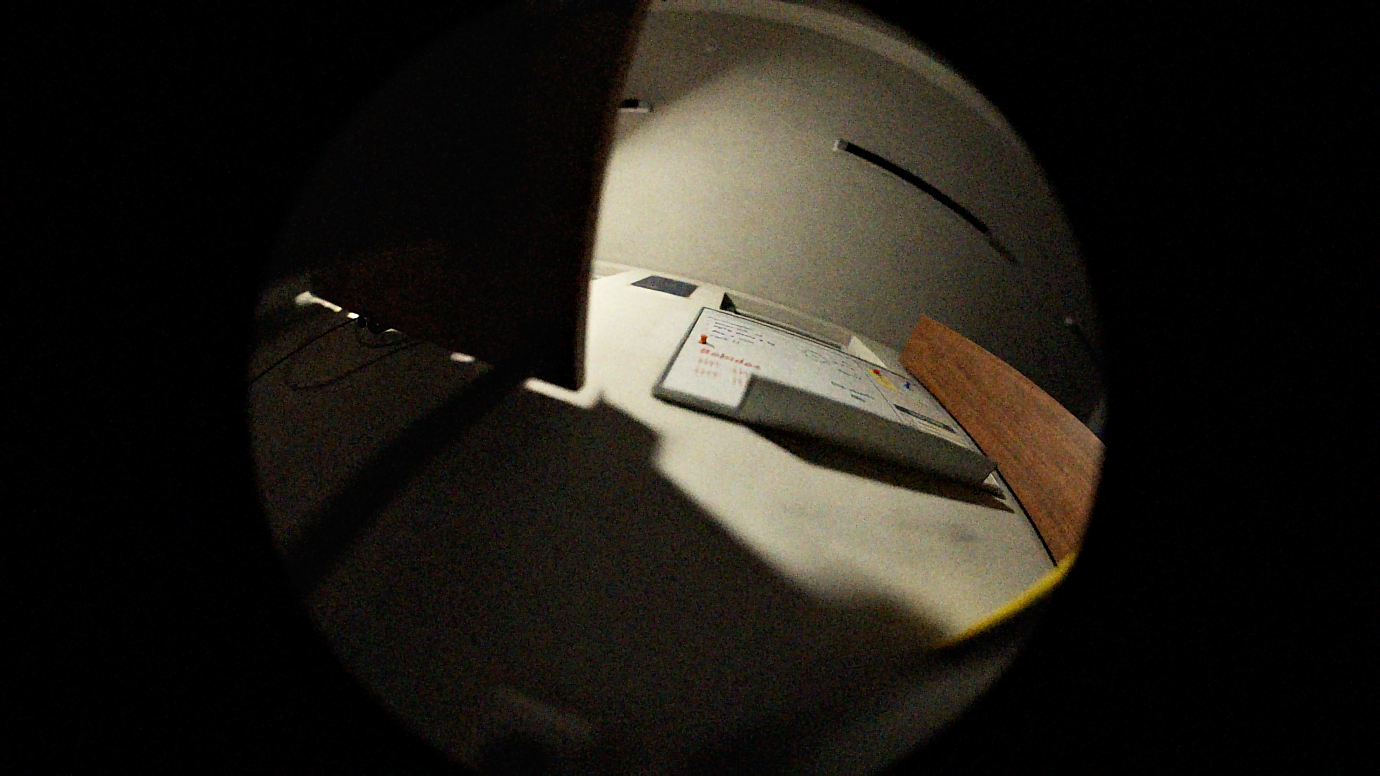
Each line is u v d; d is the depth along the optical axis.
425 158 0.144
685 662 0.173
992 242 0.997
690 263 1.723
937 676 0.127
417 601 0.142
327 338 0.400
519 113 0.207
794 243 1.501
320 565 0.070
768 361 0.732
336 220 0.092
